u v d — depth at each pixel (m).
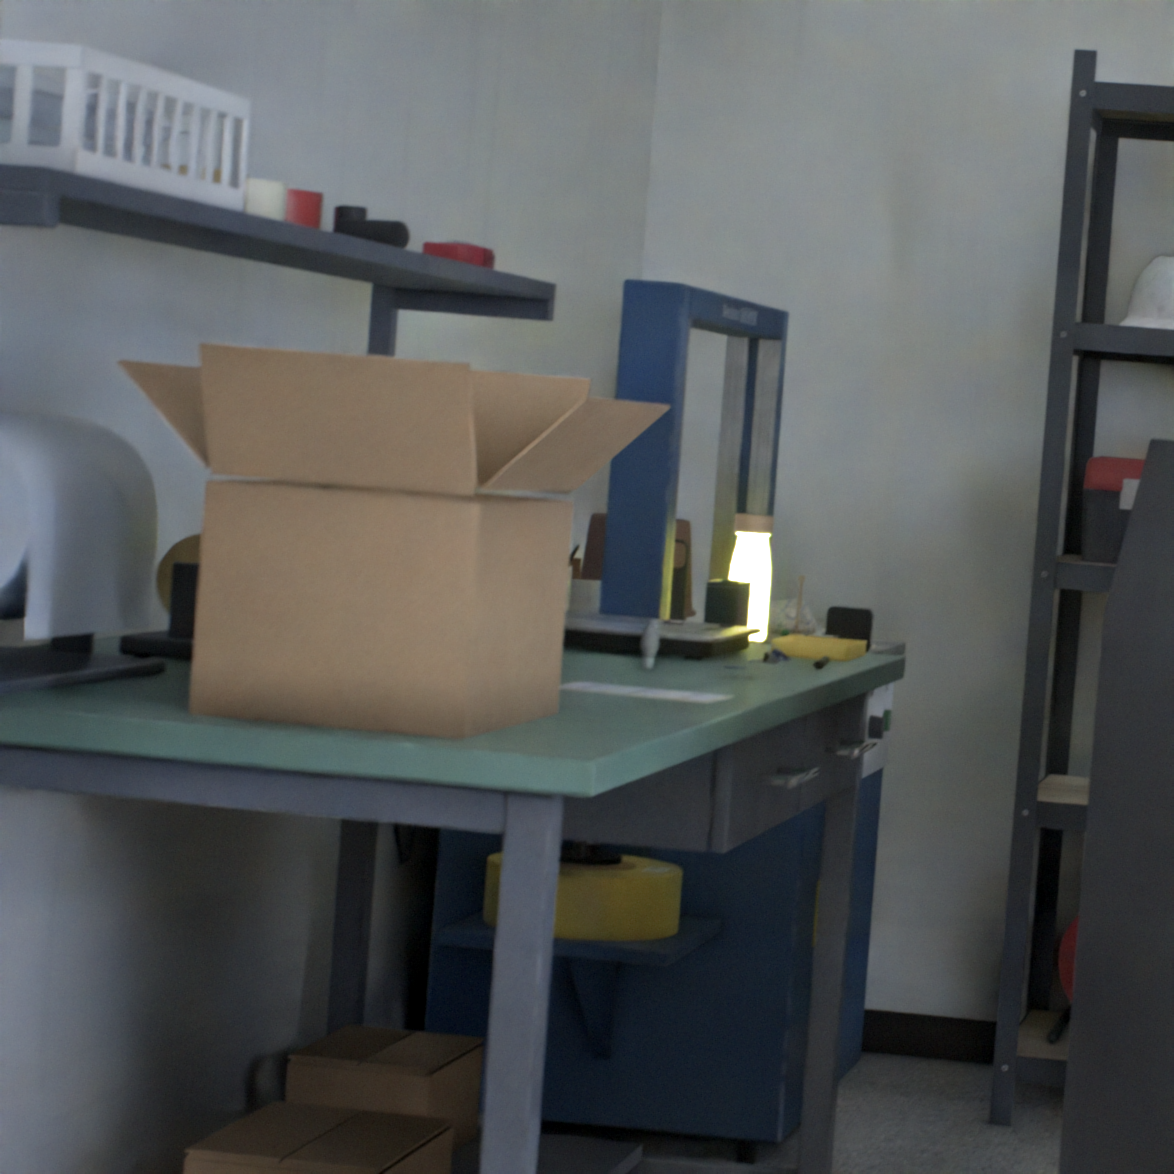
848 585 6.305
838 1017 4.428
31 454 3.002
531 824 2.825
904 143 6.272
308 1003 4.717
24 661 3.164
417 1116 4.042
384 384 2.829
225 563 2.891
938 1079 6.106
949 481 6.279
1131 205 6.227
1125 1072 3.457
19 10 3.499
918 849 6.303
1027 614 6.269
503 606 2.963
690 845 3.577
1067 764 6.204
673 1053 4.964
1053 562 5.697
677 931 4.775
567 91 5.691
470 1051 4.366
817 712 4.069
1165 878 3.395
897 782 6.304
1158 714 3.432
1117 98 5.668
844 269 6.291
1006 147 6.251
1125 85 5.666
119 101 3.005
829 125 6.287
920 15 6.262
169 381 2.974
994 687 6.279
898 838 6.307
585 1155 4.363
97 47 3.707
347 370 2.828
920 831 6.302
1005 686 6.277
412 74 4.837
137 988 4.062
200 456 2.892
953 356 6.272
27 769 2.875
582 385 3.223
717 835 3.579
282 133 4.318
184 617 3.460
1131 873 3.472
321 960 4.759
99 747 2.835
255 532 2.887
